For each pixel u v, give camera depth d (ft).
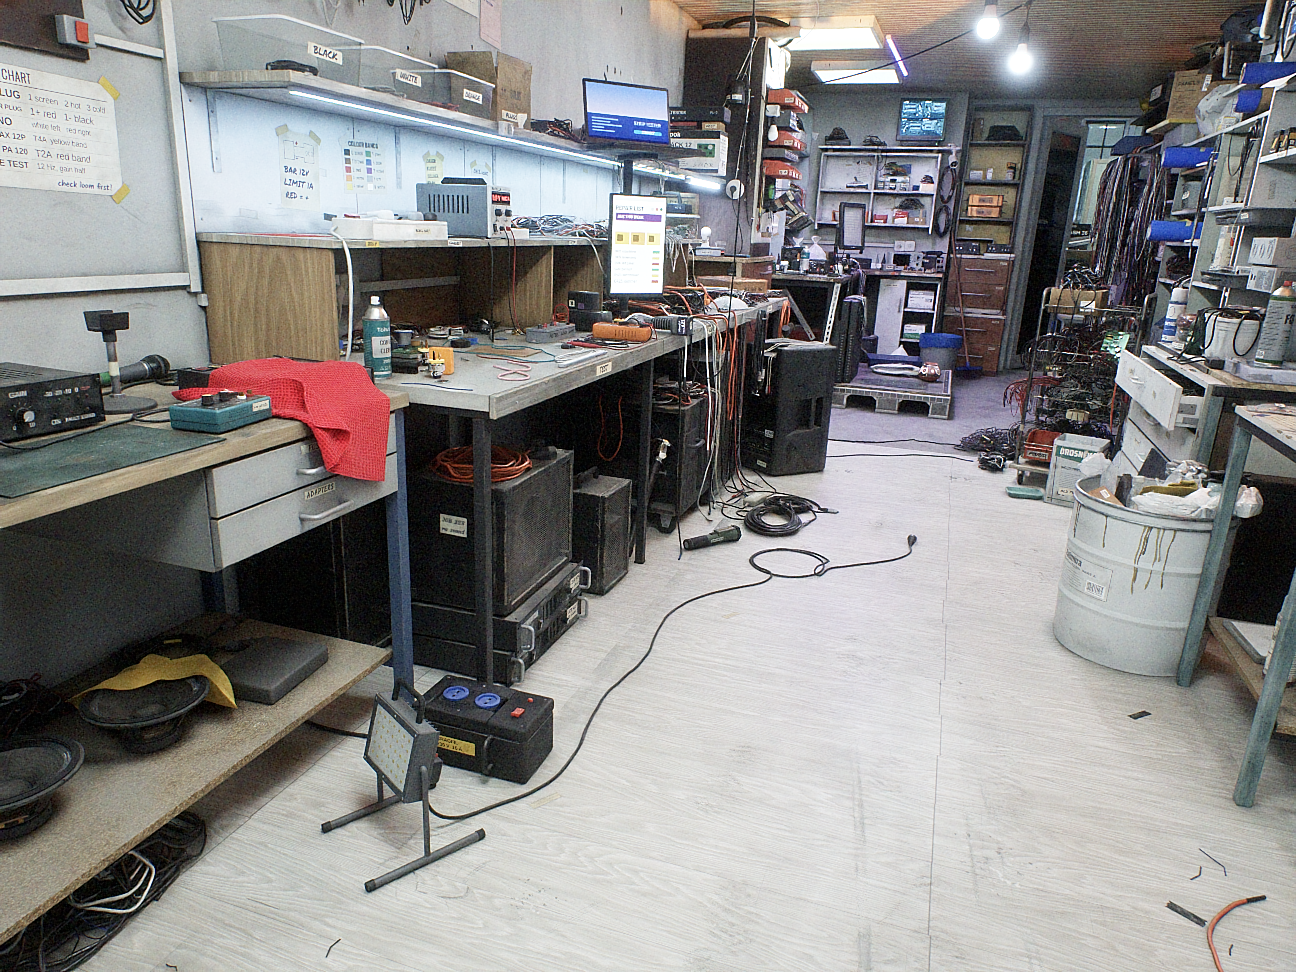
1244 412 7.057
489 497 6.382
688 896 5.158
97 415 4.739
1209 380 9.008
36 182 5.361
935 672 7.943
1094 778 6.466
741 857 5.497
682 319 9.736
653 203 10.604
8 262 5.270
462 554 7.199
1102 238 18.932
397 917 4.913
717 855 5.505
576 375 7.314
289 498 5.054
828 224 25.652
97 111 5.671
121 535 4.824
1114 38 16.886
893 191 24.181
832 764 6.500
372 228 6.588
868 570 10.294
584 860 5.413
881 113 24.421
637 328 9.121
